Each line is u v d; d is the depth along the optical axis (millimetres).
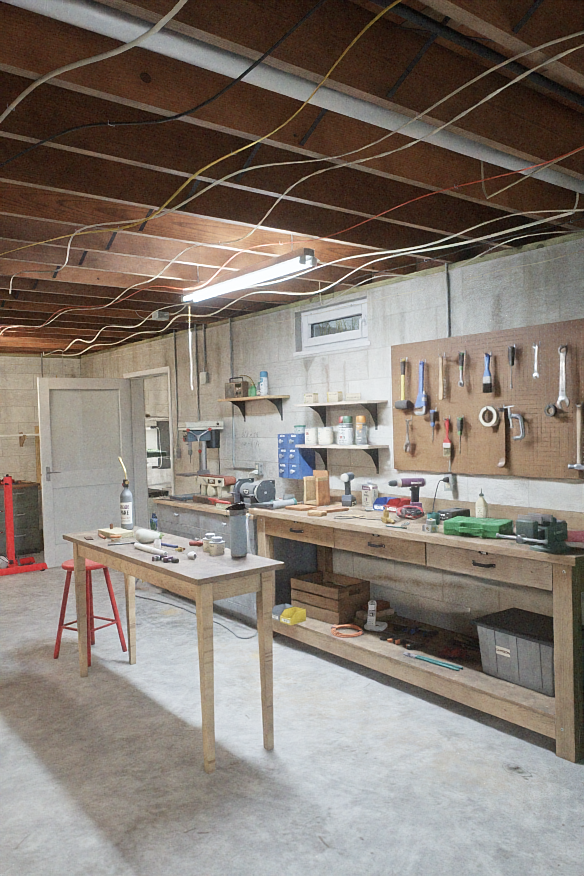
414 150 2624
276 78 1939
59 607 5634
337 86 1861
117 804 2689
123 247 3618
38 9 1554
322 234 3407
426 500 4260
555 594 2933
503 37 1642
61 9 1568
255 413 5741
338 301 4863
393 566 4540
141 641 4692
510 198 3012
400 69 1986
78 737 3276
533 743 3083
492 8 1588
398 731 3240
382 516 3921
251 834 2468
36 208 2939
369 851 2352
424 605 4337
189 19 1554
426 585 4317
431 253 3917
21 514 7895
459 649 3652
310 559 5120
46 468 7156
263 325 5585
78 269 4297
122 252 3615
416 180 2632
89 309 5597
